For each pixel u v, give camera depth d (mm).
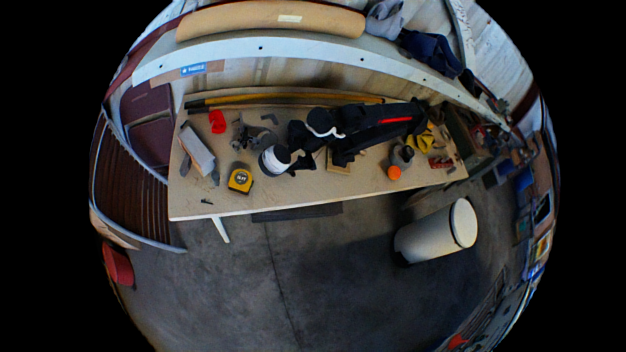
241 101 828
